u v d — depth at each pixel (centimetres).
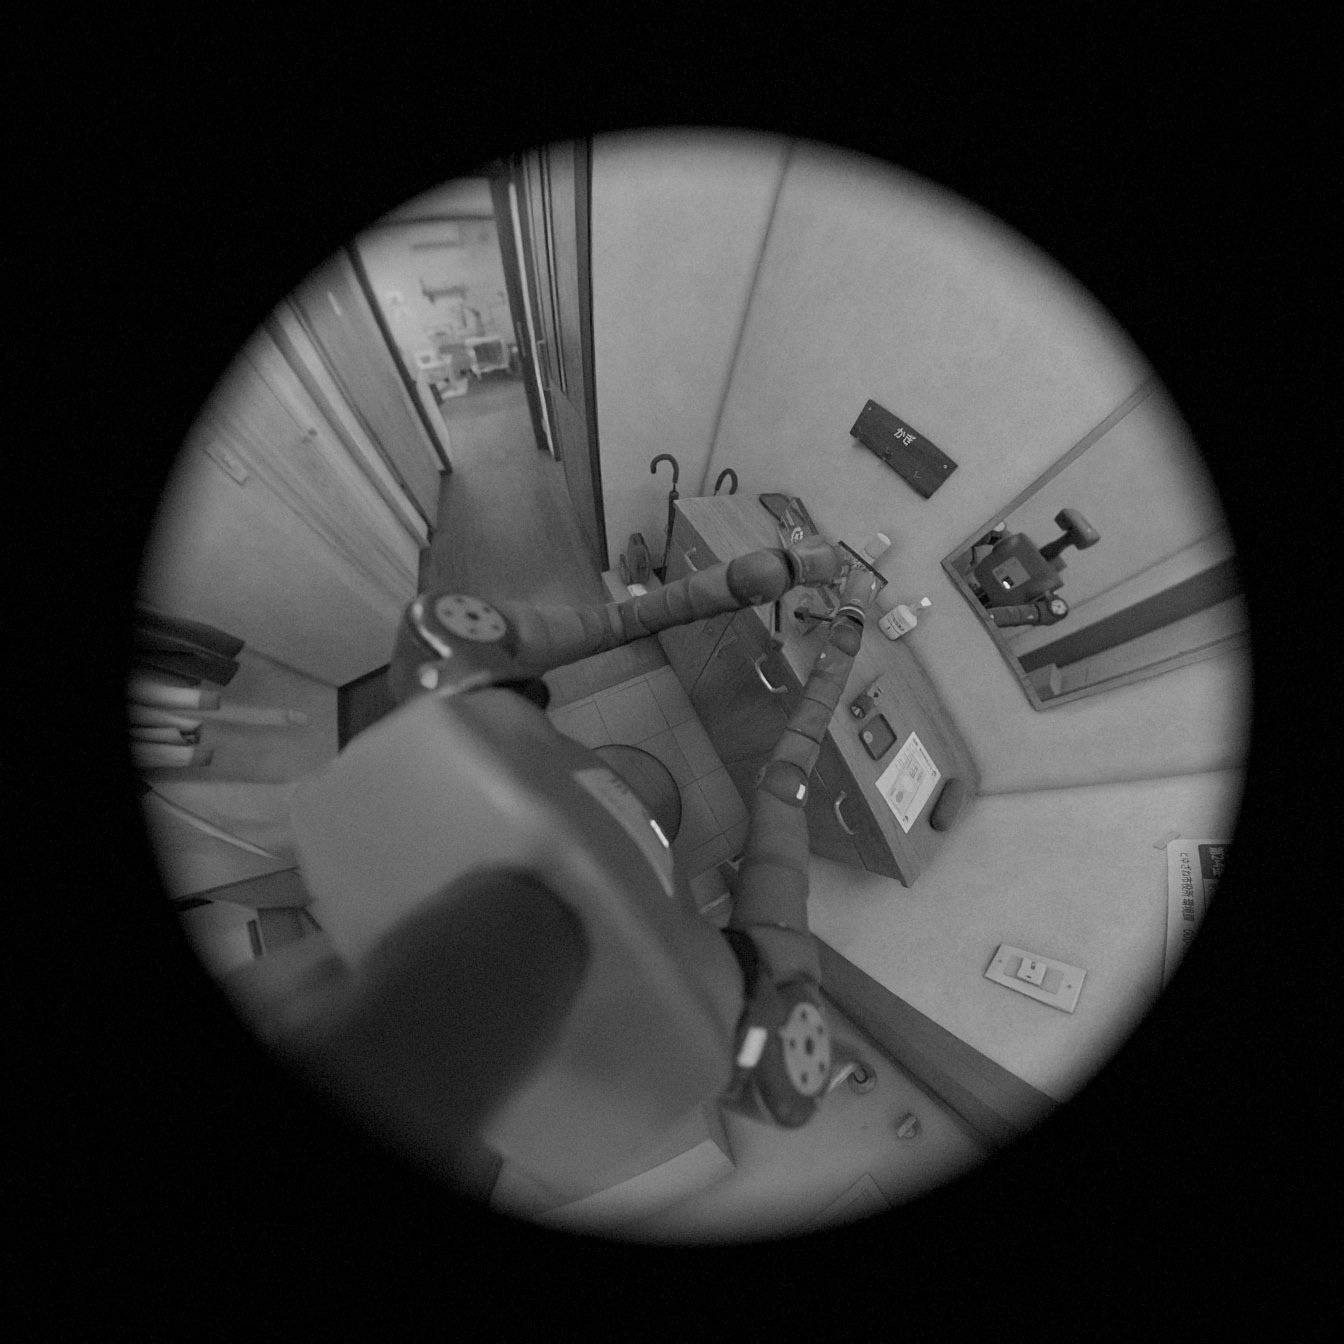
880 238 20.5
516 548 161.9
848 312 35.7
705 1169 15.1
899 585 63.8
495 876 8.9
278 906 38.2
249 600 44.6
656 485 111.7
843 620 48.1
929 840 47.3
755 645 67.0
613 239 28.9
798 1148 16.1
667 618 40.6
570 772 18.9
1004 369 22.2
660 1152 16.8
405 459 116.5
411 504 128.9
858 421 50.1
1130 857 16.9
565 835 11.2
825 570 37.4
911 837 46.8
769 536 72.5
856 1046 28.8
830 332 41.8
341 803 8.6
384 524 104.7
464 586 144.0
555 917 8.4
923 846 46.5
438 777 10.4
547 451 214.4
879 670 61.7
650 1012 8.4
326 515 63.3
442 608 17.2
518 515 174.0
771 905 22.4
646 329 52.4
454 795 10.3
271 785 52.3
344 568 67.9
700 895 109.9
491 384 285.0
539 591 152.5
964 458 36.6
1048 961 16.3
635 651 149.6
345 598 72.1
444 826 9.7
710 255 36.9
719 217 28.2
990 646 47.5
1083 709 31.9
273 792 52.3
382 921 7.3
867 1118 16.7
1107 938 12.8
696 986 10.8
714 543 66.4
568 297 44.4
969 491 39.0
